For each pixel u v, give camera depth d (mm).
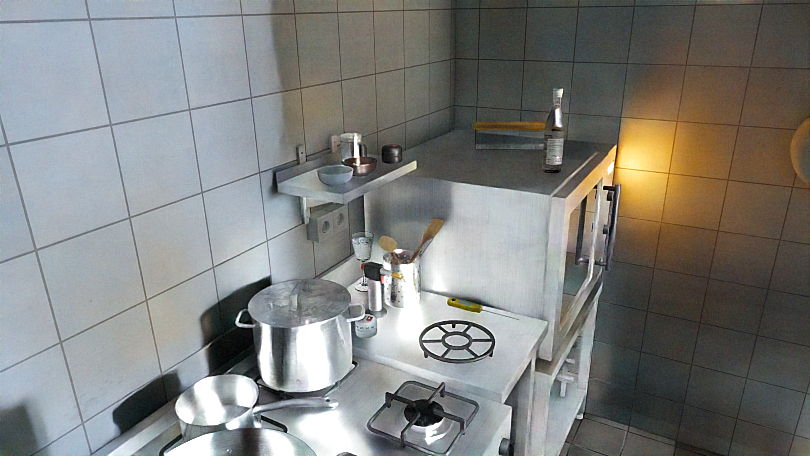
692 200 2190
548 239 1720
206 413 1357
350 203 1968
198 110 1345
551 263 1724
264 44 1492
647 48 2098
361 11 1837
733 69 1987
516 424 1913
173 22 1247
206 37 1329
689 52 2036
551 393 2498
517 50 2335
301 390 1430
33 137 1037
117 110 1169
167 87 1261
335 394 1492
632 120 2204
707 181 2143
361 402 1460
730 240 2168
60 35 1047
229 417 1343
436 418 1361
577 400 2552
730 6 1933
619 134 2244
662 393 2505
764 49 1925
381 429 1365
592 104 2258
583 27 2183
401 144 2205
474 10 2370
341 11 1748
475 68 2449
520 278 1791
